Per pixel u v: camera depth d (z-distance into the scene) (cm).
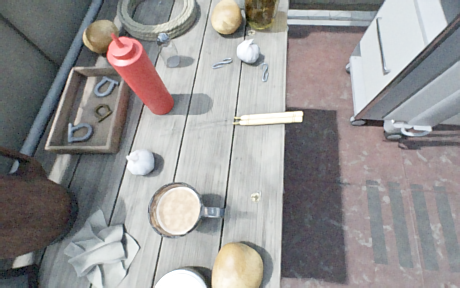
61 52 57.5
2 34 43.4
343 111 130.0
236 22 49.6
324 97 134.2
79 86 49.9
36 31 50.2
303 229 107.9
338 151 121.3
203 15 56.9
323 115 129.8
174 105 47.4
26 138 47.7
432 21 73.8
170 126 45.6
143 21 57.4
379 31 97.1
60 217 35.0
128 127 46.1
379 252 102.3
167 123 45.9
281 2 56.9
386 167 116.5
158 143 44.3
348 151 120.9
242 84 48.3
